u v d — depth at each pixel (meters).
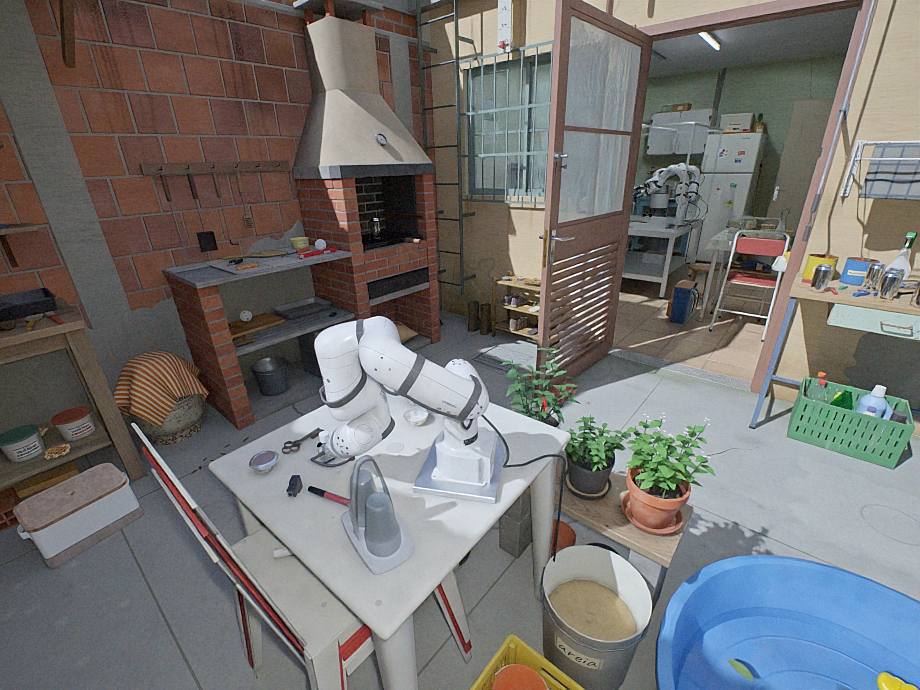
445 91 3.401
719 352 3.198
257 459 1.018
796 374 2.452
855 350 2.231
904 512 1.701
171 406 2.187
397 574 0.755
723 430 2.277
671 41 4.190
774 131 5.265
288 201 2.804
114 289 2.190
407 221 3.166
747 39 4.128
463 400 0.768
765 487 1.870
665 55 4.744
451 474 0.945
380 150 2.665
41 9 1.732
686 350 3.248
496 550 1.611
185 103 2.221
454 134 3.486
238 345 2.344
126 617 1.386
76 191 1.975
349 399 0.820
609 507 1.263
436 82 3.427
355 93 2.635
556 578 1.274
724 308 4.139
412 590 0.725
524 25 2.812
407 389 0.729
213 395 2.527
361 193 3.104
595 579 1.297
